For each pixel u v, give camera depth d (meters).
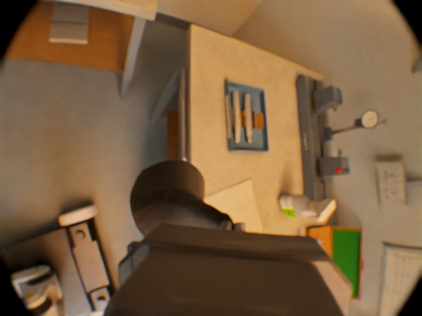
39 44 0.962
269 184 0.701
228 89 0.628
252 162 0.676
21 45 0.910
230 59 0.679
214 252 0.094
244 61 0.708
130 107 1.369
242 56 0.706
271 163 0.716
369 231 0.742
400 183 0.621
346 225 0.830
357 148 0.803
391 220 0.672
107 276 1.031
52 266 0.926
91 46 1.101
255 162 0.682
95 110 1.260
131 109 1.371
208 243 0.099
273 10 1.262
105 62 1.133
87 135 1.224
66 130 1.168
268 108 0.738
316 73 0.917
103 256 1.044
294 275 0.079
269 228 0.681
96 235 1.037
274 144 0.733
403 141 0.647
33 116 1.083
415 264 0.566
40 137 1.095
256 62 0.735
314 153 0.750
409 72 0.617
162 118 1.468
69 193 1.144
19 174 1.021
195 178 0.328
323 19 0.938
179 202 0.219
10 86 1.022
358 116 0.801
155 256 0.089
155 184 0.272
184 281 0.074
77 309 0.951
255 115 0.699
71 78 1.204
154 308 0.059
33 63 1.096
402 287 0.592
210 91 0.627
